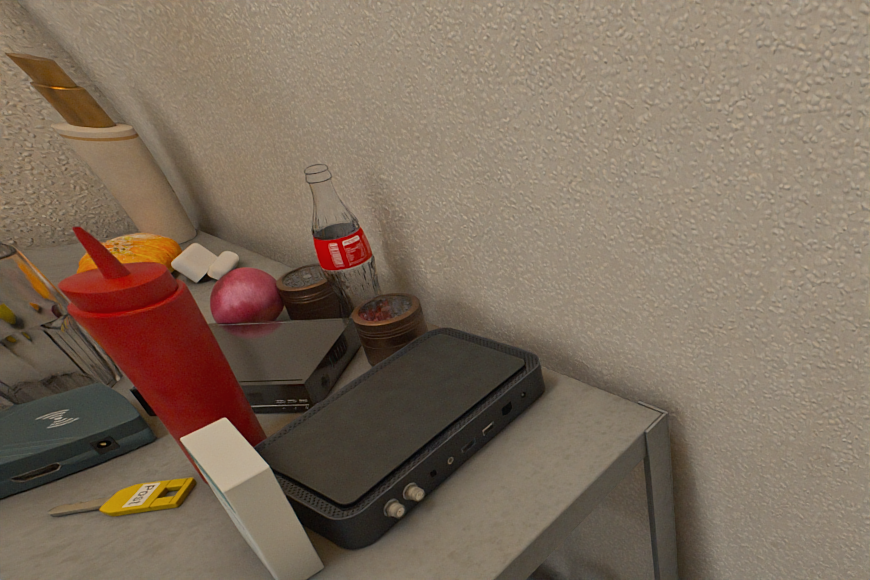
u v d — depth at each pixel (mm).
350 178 700
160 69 799
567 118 500
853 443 512
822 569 610
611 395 603
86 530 483
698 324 536
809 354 491
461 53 524
